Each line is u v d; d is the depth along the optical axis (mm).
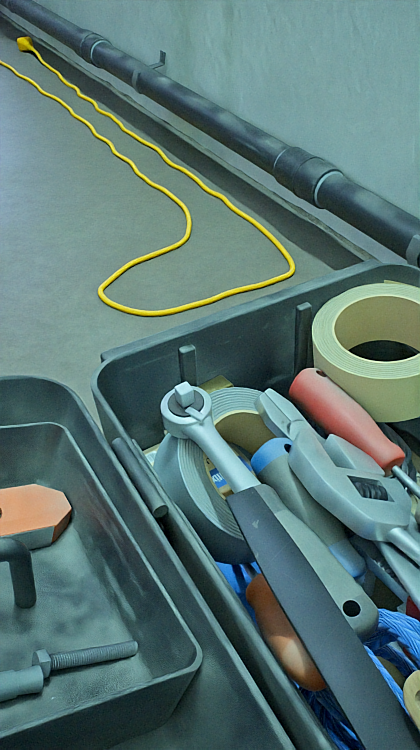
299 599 348
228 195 1119
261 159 1000
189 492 441
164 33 1242
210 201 1105
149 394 520
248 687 308
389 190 886
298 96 977
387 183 885
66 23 1508
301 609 344
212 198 1113
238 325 527
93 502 418
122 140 1301
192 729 339
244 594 505
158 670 358
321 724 350
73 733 298
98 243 1014
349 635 336
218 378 535
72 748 307
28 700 337
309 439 456
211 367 537
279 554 364
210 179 1165
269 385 581
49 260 981
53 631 375
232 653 320
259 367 563
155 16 1248
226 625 364
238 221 1053
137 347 499
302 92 967
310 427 495
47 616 382
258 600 404
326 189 900
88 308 890
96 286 928
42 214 1086
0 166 1226
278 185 1101
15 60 1691
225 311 529
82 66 1635
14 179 1184
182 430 449
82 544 429
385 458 470
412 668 385
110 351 496
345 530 467
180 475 447
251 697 306
